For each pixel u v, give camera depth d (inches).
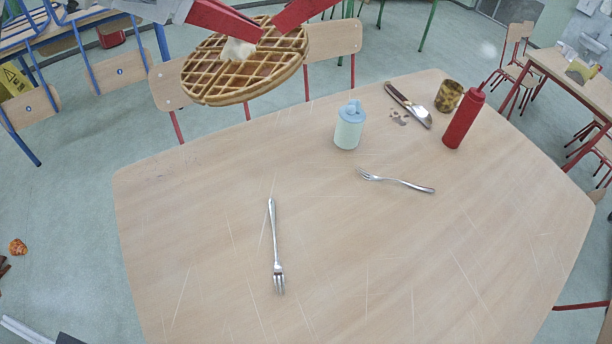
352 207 21.48
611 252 45.01
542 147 69.06
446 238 20.02
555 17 119.23
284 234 19.61
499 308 16.16
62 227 42.17
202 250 18.23
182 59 28.52
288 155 24.55
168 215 19.73
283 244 19.09
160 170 22.44
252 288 16.86
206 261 17.74
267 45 12.45
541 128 76.06
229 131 26.07
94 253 40.12
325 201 21.69
